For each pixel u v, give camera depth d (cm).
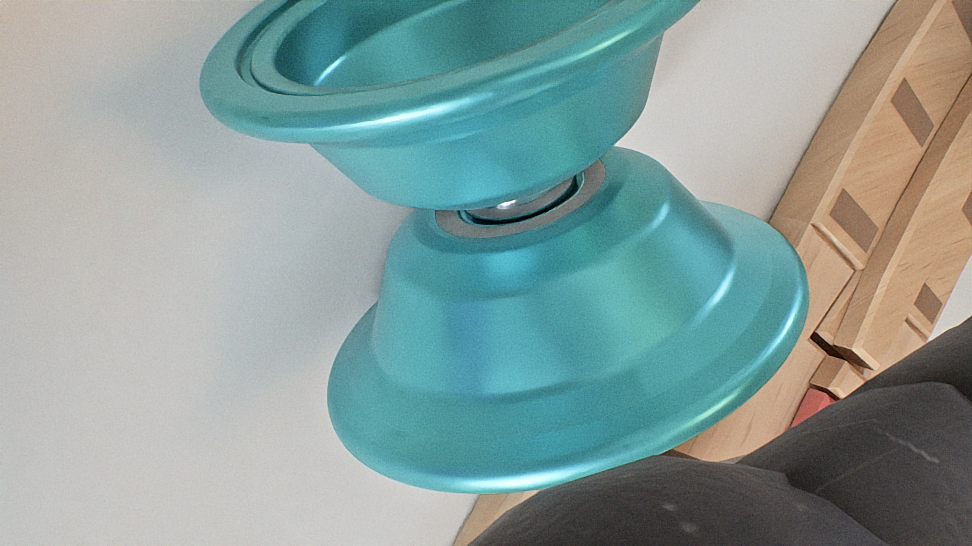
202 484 20.2
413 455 17.8
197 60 19.0
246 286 20.0
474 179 16.6
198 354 19.8
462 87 15.1
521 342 17.4
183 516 20.1
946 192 26.1
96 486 19.2
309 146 20.2
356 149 16.5
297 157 20.1
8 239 17.9
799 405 25.6
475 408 17.6
